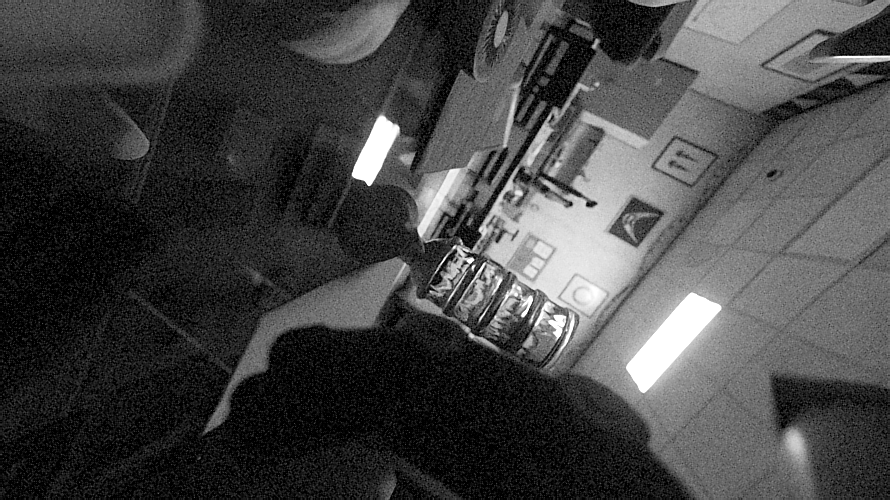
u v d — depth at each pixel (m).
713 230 3.864
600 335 4.912
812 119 3.595
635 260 4.744
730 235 3.518
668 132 4.469
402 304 4.673
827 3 2.692
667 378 3.060
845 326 2.050
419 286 0.269
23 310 0.061
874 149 2.693
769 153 3.861
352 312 0.290
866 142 2.801
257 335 0.170
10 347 0.062
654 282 4.369
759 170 3.813
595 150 4.601
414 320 0.062
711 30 3.340
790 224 2.893
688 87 3.990
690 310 3.354
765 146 4.028
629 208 4.678
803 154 3.343
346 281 0.236
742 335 2.610
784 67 3.351
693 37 3.542
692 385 2.750
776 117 4.089
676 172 4.478
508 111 0.832
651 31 1.515
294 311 0.191
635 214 4.666
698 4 3.149
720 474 2.161
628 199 4.676
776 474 1.912
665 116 4.080
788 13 2.875
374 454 0.235
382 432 0.064
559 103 2.202
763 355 2.364
